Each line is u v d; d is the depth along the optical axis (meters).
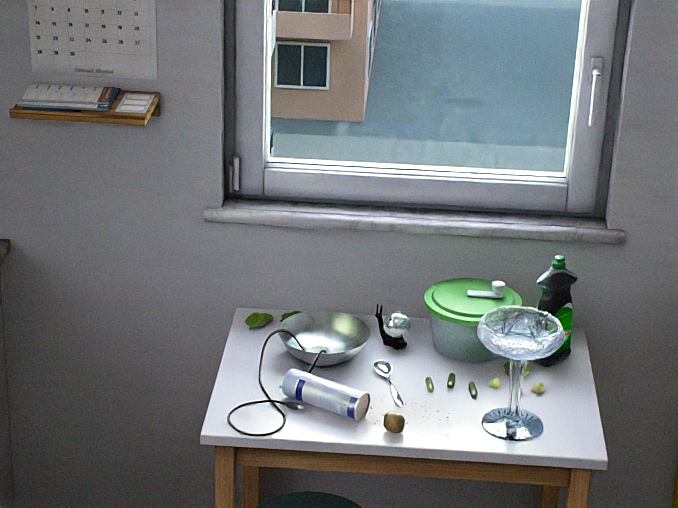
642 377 3.907
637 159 3.664
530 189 3.764
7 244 3.841
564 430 3.390
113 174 3.772
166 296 3.903
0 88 3.698
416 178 3.774
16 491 4.182
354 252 3.816
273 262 3.842
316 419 3.399
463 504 4.104
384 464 3.376
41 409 4.068
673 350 3.869
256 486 4.027
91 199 3.804
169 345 3.962
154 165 3.754
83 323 3.952
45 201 3.815
